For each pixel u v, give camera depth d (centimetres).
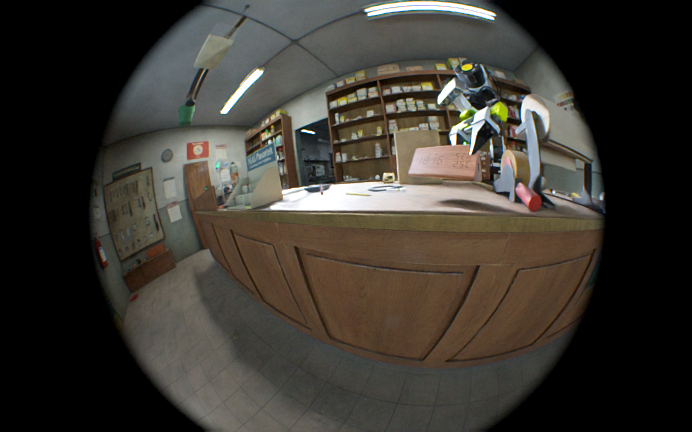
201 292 100.7
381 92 156.1
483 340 23.1
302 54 112.2
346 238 32.4
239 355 49.4
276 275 56.8
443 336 29.1
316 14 45.0
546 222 9.2
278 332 76.6
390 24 60.7
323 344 69.6
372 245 30.1
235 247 72.2
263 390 30.3
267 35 58.1
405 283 30.4
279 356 57.3
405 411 19.6
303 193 70.5
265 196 53.2
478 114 14.7
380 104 179.7
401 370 45.4
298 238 39.7
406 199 31.2
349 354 61.7
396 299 33.0
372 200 34.0
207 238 140.0
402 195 36.2
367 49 114.1
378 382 41.0
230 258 92.7
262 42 66.4
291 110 247.1
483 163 123.5
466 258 21.8
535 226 11.1
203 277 128.7
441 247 23.7
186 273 128.5
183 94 67.6
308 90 216.9
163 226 130.3
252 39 54.6
